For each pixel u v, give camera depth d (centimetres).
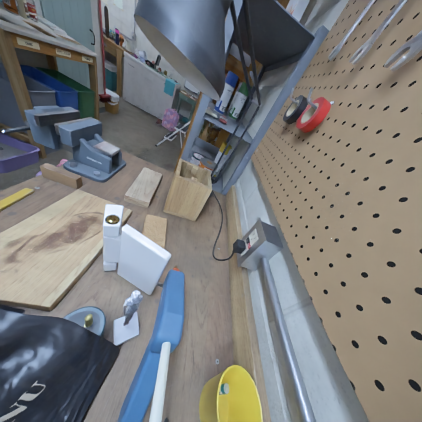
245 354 30.6
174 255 44.5
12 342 18.2
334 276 21.0
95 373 23.2
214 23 23.4
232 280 44.9
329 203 25.4
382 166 20.8
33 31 129.3
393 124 21.8
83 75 227.8
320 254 23.7
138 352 28.0
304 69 54.4
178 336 20.4
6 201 35.8
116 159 57.5
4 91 135.1
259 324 33.0
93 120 52.6
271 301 29.2
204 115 68.2
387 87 24.6
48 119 44.5
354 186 22.9
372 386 15.6
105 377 25.0
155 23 21.1
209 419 23.4
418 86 21.3
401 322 15.2
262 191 52.6
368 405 15.6
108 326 28.7
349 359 17.4
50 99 150.1
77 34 204.9
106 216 25.4
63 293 28.4
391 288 16.3
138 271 30.3
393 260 16.8
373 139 23.2
